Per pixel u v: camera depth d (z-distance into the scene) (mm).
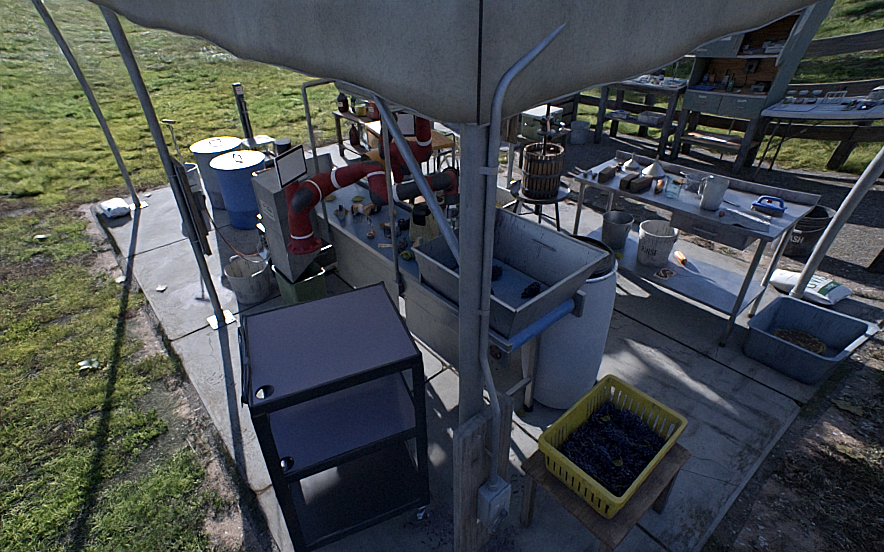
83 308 4079
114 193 6164
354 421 2066
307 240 2792
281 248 3195
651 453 2098
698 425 2832
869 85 5411
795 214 3068
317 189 2666
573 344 2623
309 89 10794
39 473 2767
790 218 3029
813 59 10305
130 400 3174
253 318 2056
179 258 4731
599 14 803
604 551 1921
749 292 3423
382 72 854
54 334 3791
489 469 1186
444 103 751
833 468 2602
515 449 2733
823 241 3458
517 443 2766
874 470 2628
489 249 854
